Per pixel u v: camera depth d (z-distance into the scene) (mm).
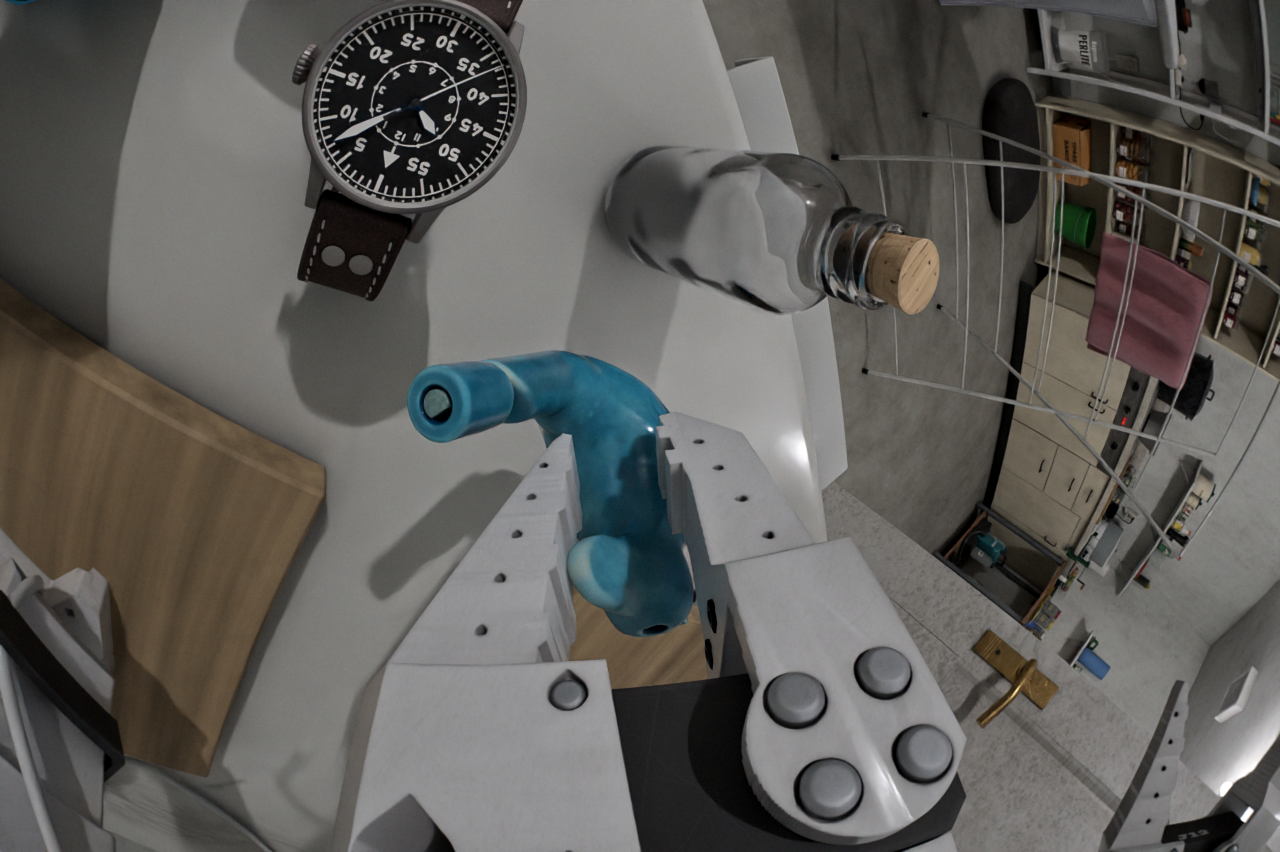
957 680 595
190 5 66
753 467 93
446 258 140
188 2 65
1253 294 1166
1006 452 2868
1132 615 2585
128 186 80
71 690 58
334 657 180
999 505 3179
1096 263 1996
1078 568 3083
